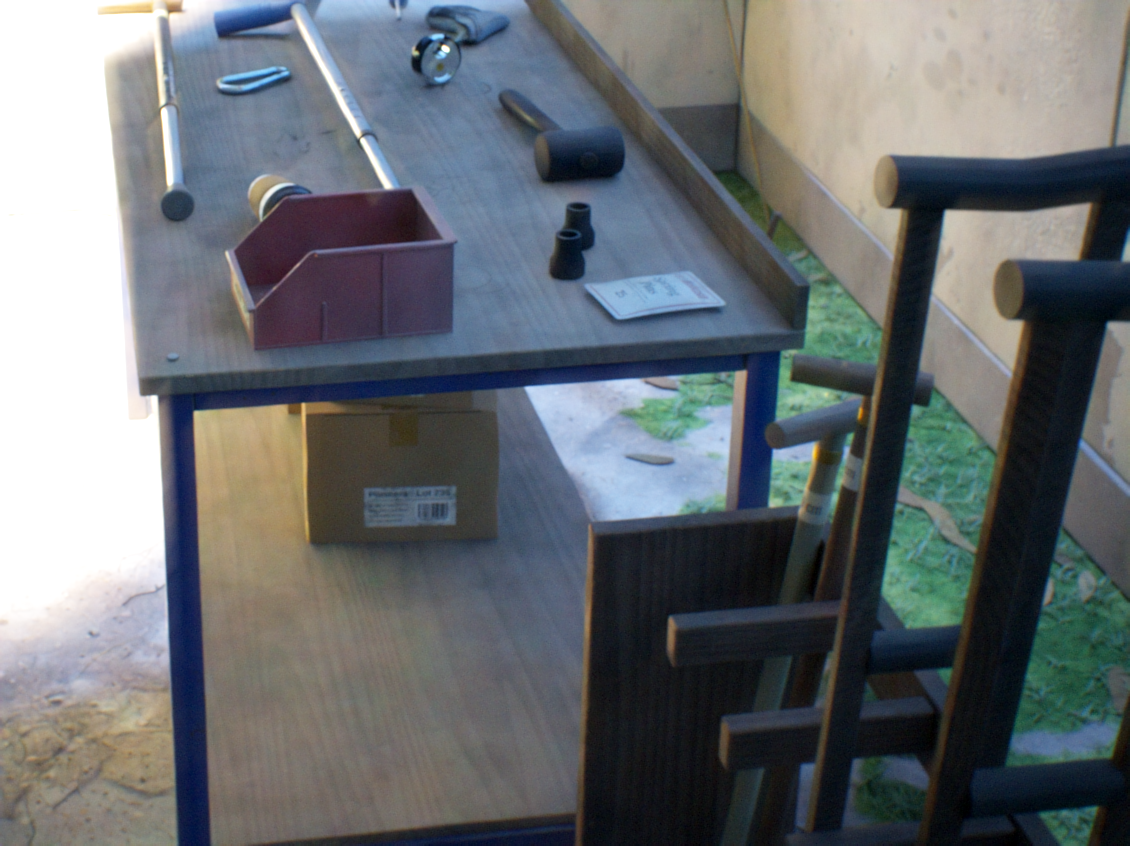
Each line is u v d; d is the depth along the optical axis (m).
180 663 2.088
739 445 2.092
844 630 1.398
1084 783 1.273
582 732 1.958
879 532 1.361
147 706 2.799
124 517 3.268
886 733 1.619
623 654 1.919
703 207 2.290
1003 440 1.142
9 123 4.390
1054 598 3.031
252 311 1.976
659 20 4.520
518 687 2.464
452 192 2.381
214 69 2.819
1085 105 3.061
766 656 1.753
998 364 3.400
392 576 2.696
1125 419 3.011
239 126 2.600
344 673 2.493
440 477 2.743
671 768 1.978
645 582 1.892
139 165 2.472
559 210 2.326
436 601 2.640
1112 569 3.057
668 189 2.385
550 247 2.227
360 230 2.129
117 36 2.966
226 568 2.717
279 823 2.234
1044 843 1.463
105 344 3.863
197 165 2.470
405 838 2.228
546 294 2.111
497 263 2.187
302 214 2.109
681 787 1.988
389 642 2.554
